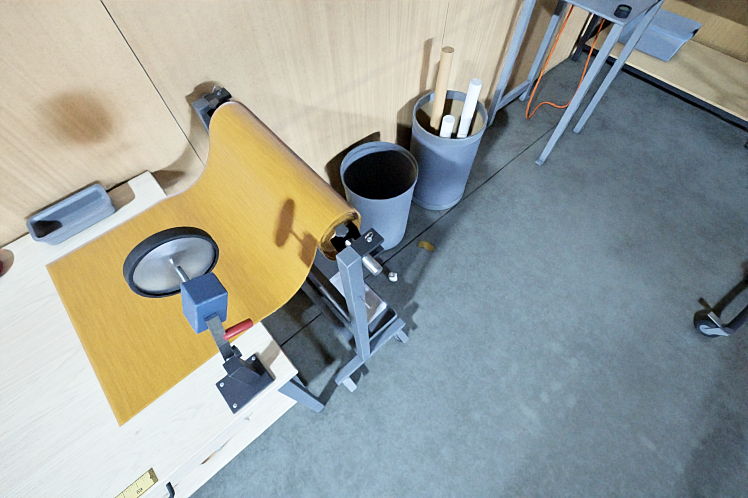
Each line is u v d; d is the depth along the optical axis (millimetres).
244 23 982
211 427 714
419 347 1682
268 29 1039
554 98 2584
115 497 656
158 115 989
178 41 902
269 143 865
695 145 2335
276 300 856
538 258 1918
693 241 1965
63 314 837
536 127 2432
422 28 1477
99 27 780
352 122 1572
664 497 1382
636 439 1482
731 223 2023
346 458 1456
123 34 817
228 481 1419
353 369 1496
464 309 1775
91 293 861
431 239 1984
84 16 752
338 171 1745
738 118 2262
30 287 873
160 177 1118
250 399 733
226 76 1047
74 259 909
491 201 2115
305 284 1696
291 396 1052
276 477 1424
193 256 600
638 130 2410
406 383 1601
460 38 1702
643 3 1603
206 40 945
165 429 713
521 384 1595
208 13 906
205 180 1027
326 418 1531
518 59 2267
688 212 2064
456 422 1519
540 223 2033
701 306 1774
